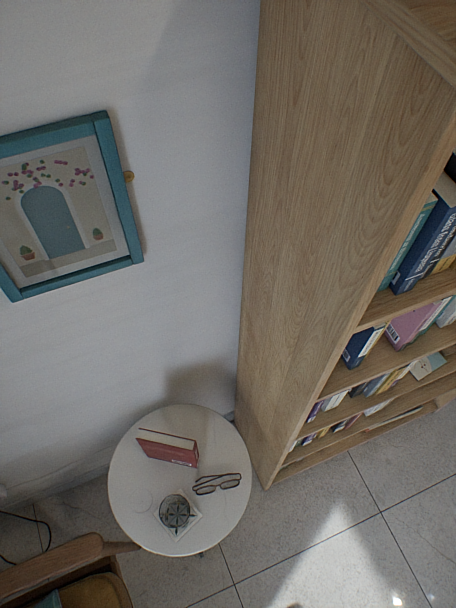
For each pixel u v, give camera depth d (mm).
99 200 644
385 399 1183
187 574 1621
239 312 1130
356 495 1762
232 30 526
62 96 510
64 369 1012
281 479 1722
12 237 636
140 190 670
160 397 1387
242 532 1693
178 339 1116
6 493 1450
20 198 589
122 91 534
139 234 747
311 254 595
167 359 1185
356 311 540
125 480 1264
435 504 1746
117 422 1413
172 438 1115
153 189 678
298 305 704
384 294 630
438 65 289
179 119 597
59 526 1694
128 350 1059
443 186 492
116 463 1287
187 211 747
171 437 1116
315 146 492
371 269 469
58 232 663
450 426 1901
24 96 492
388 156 383
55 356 952
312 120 480
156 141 611
